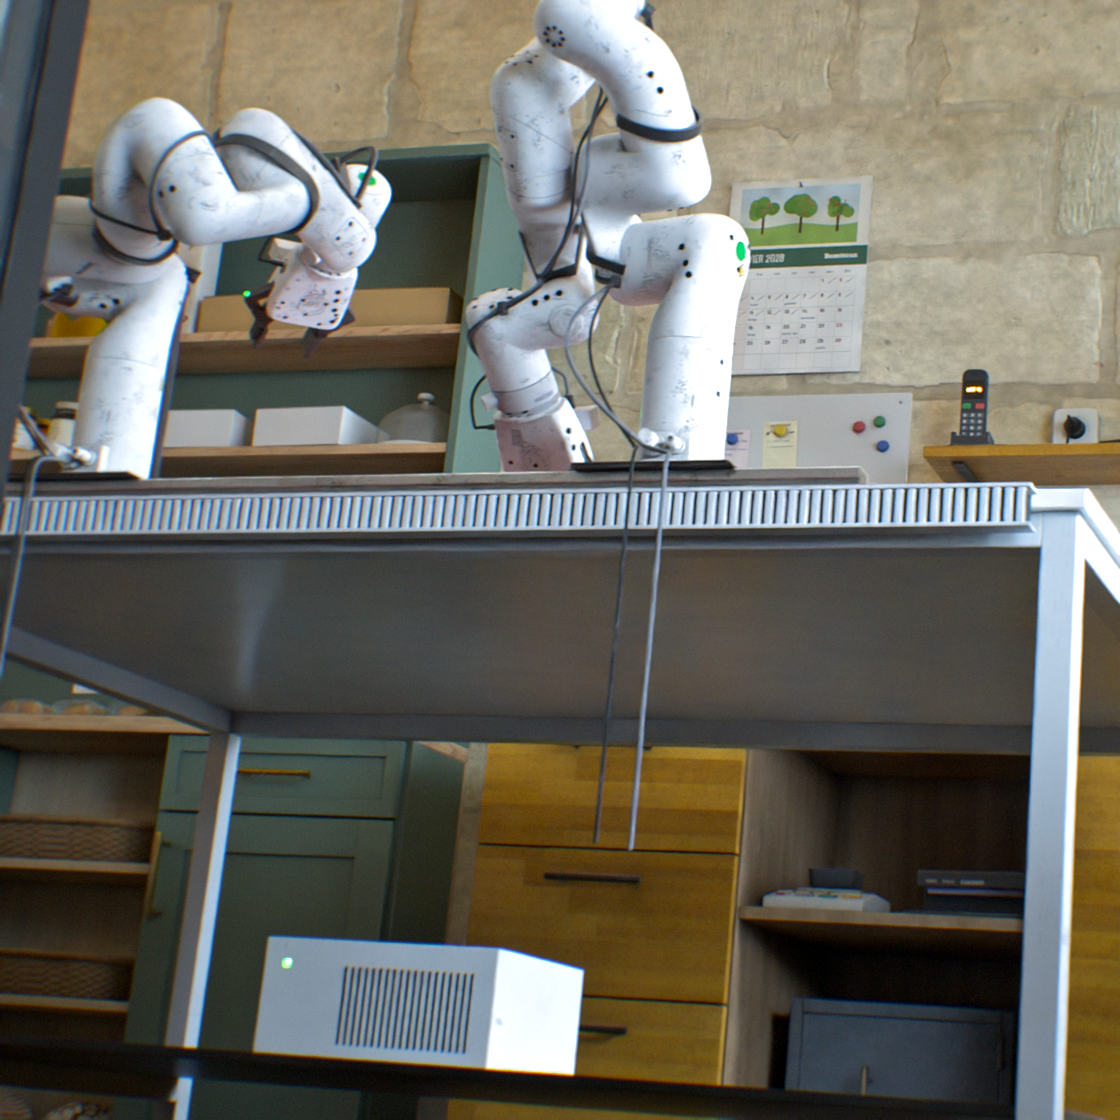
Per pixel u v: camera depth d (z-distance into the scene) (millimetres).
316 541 2684
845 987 4395
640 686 3496
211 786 3958
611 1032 3878
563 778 4083
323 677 3628
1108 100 4799
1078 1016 3701
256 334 3235
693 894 3949
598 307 2675
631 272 2718
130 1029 4532
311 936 4485
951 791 4446
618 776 4053
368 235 3011
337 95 5383
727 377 2670
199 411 4972
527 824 4077
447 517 2594
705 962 3908
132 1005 4546
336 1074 2742
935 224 4832
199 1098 4454
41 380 5372
